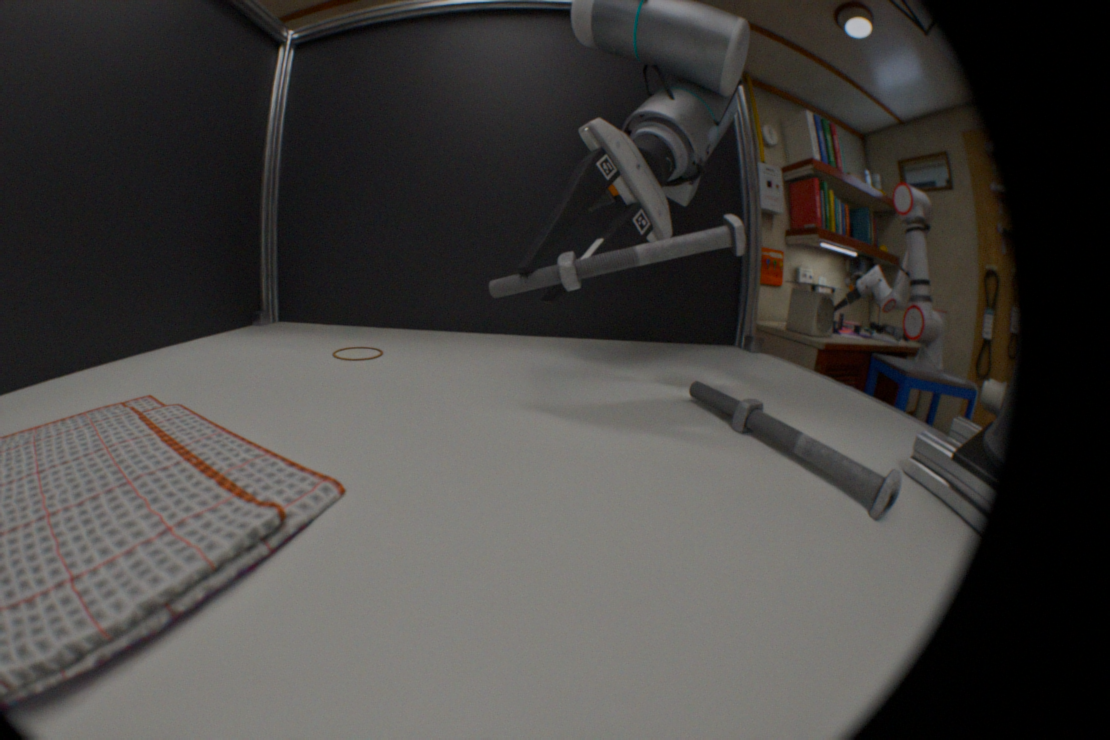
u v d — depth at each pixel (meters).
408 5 0.480
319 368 0.356
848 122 0.727
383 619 0.082
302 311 0.647
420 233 0.574
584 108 0.478
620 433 0.210
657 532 0.112
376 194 0.579
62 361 0.238
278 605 0.081
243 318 0.587
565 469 0.173
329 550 0.112
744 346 0.445
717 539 0.097
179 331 0.435
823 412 0.180
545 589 0.094
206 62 0.380
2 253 0.148
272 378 0.315
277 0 0.832
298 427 0.217
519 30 0.472
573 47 0.458
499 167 0.528
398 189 0.569
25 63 0.098
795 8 0.372
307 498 0.134
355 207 0.591
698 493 0.132
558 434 0.215
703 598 0.071
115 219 0.302
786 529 0.085
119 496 0.094
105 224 0.288
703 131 0.242
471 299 0.574
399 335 0.550
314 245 0.620
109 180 0.280
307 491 0.139
